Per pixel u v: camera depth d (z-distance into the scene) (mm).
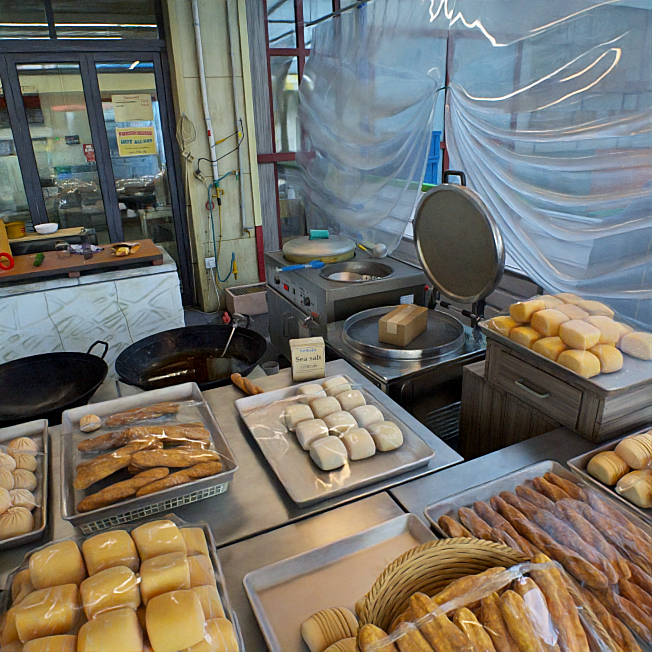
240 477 1379
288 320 3121
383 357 2217
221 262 4603
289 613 983
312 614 979
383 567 1078
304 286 2913
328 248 3174
